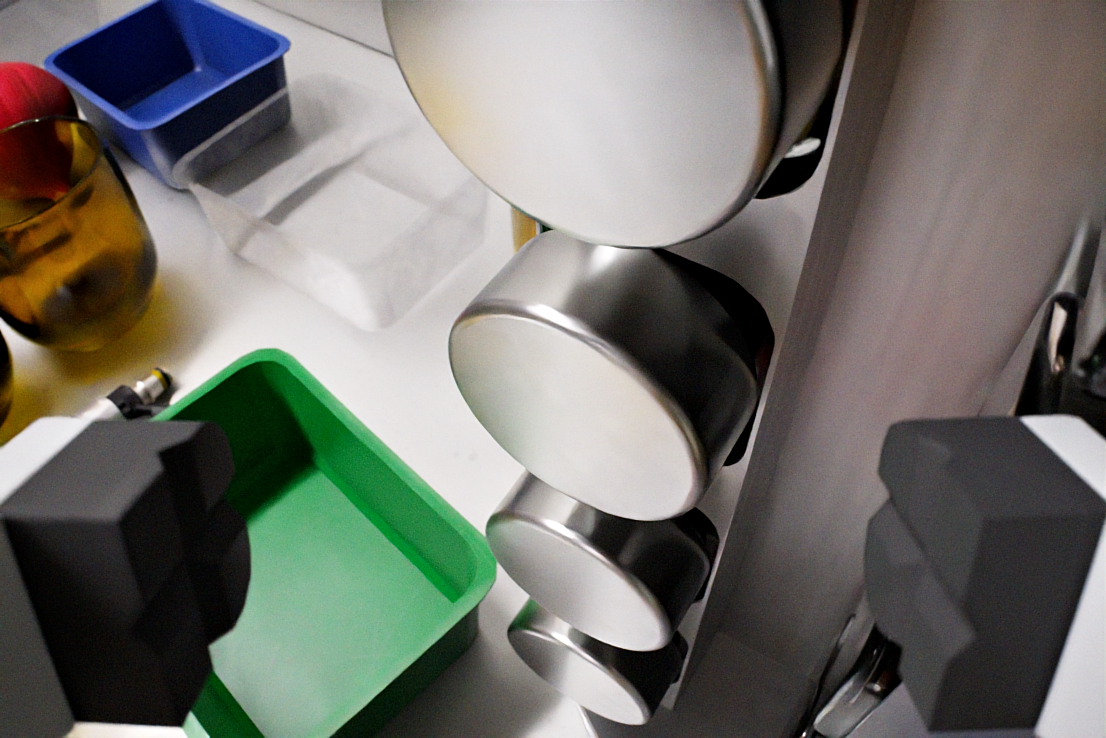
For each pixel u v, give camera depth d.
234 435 0.304
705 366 0.111
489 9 0.077
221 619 0.064
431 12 0.081
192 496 0.060
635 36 0.070
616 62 0.073
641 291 0.111
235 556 0.066
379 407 0.341
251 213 0.418
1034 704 0.053
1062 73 0.096
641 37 0.070
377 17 0.487
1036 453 0.055
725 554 0.173
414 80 0.089
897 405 0.153
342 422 0.276
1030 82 0.099
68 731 0.054
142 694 0.054
